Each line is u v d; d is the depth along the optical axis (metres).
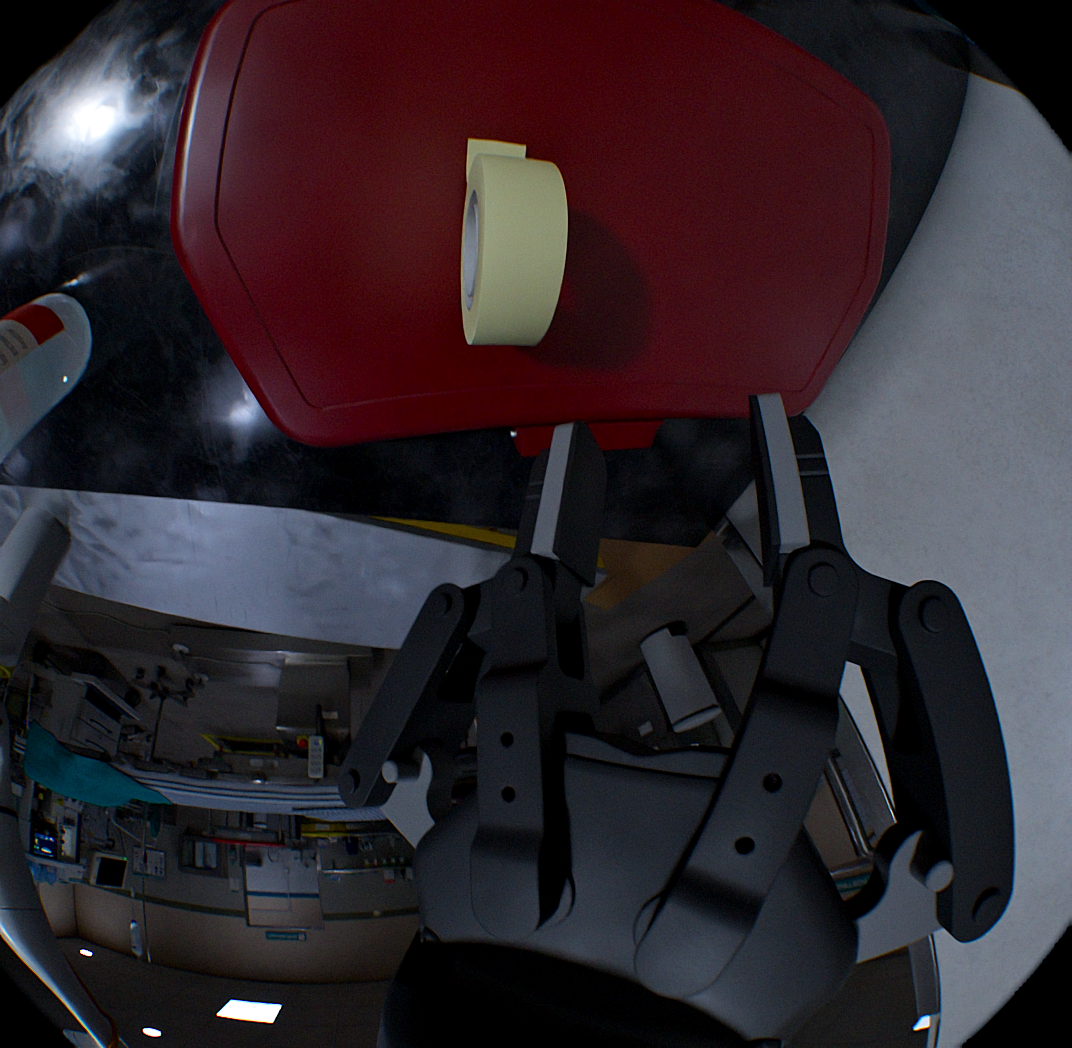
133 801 1.494
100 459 0.143
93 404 0.121
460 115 0.077
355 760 0.077
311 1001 1.932
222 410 0.153
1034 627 0.085
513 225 0.068
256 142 0.066
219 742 2.871
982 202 0.070
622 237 0.115
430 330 0.129
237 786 1.111
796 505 0.056
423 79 0.066
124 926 1.692
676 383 0.165
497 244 0.070
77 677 1.337
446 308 0.124
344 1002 2.038
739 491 0.286
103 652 1.519
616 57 0.065
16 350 0.056
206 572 0.443
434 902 0.054
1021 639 0.092
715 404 0.177
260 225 0.086
